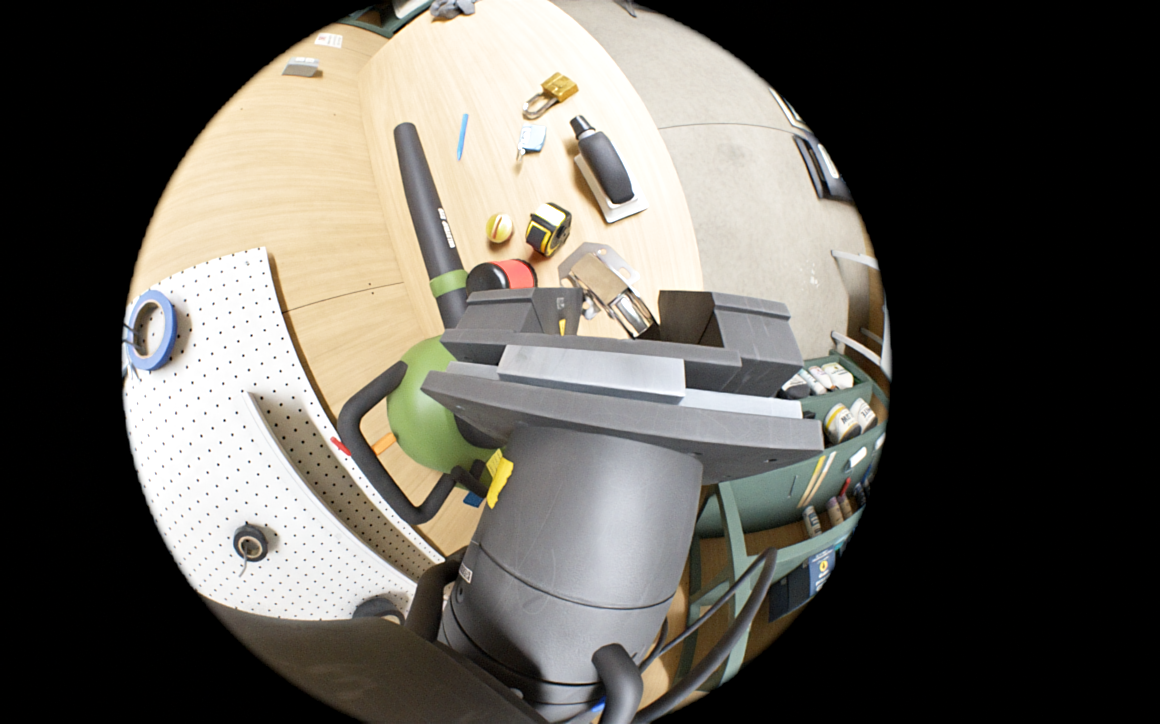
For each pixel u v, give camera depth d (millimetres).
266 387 230
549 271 361
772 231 499
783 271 542
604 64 131
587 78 162
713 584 257
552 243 293
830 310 386
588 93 180
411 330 543
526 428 53
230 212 144
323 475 290
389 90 267
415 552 409
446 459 285
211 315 145
